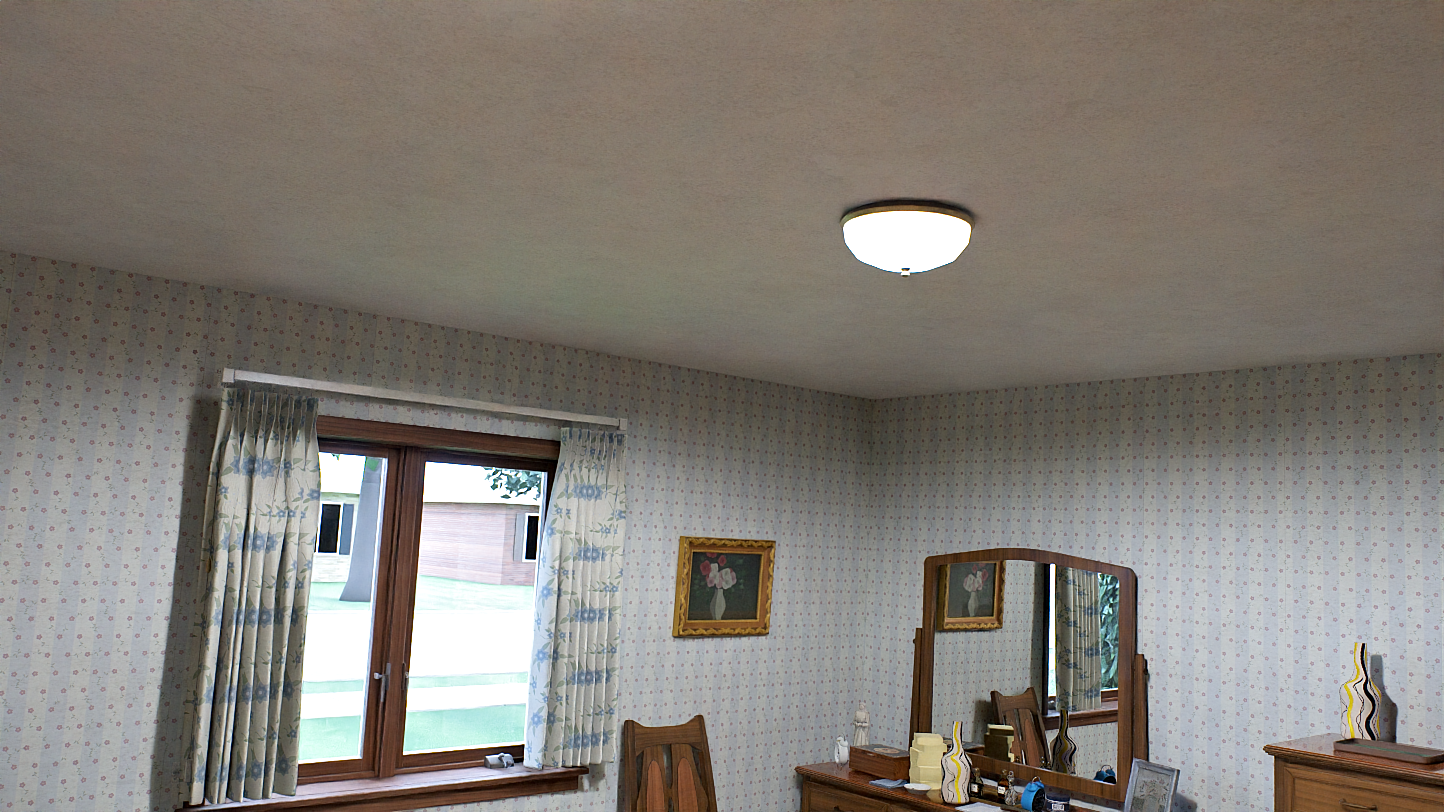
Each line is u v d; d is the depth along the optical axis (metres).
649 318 3.621
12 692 3.047
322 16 1.550
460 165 2.169
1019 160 1.987
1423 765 3.071
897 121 1.833
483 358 4.036
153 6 1.543
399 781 3.789
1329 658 3.667
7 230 2.862
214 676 3.240
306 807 3.525
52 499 3.137
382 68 1.720
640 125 1.909
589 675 4.033
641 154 2.056
